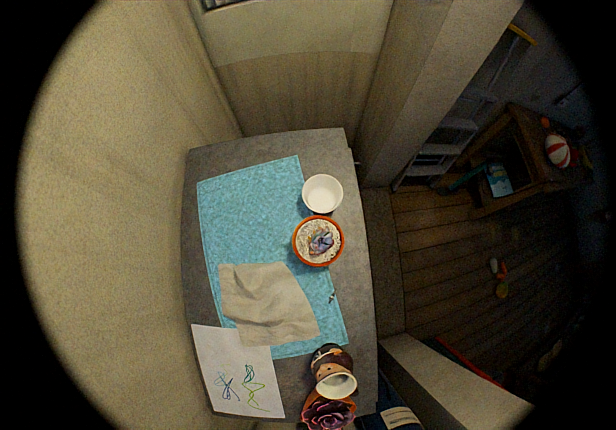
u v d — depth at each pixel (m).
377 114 0.938
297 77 0.864
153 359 0.251
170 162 0.465
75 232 0.158
